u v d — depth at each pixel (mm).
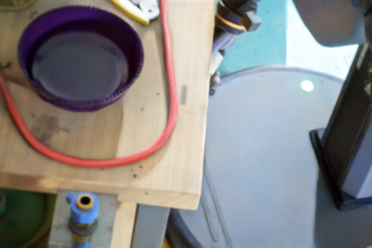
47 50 1368
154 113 1351
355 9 1441
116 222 2004
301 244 1969
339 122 1987
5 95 1319
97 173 1287
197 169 1313
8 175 1273
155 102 1361
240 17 1815
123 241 1984
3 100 1326
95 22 1379
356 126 1915
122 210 2021
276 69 2197
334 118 2005
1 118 1311
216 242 1943
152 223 1388
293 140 2100
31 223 1917
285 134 2105
